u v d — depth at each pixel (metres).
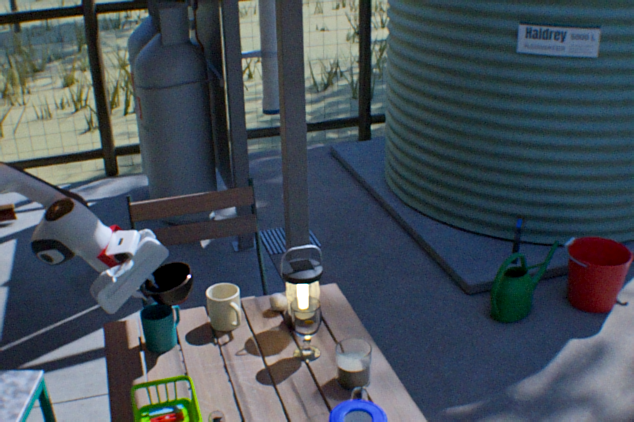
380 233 3.828
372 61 7.603
